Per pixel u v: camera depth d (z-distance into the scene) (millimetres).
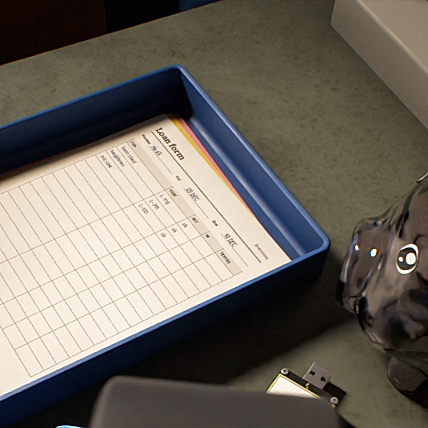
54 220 460
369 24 534
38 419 401
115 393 99
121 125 508
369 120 524
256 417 96
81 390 407
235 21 574
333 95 536
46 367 408
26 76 535
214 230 460
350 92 538
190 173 483
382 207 484
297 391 399
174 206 468
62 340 417
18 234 453
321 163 502
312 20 577
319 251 427
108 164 484
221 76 542
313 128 518
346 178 496
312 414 98
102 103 493
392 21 521
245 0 587
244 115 522
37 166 481
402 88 529
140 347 403
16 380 403
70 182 476
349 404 412
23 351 412
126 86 493
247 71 545
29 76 535
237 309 427
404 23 517
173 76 507
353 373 422
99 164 484
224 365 421
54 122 485
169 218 463
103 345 416
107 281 438
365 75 548
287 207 453
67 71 539
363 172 499
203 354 424
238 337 431
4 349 413
